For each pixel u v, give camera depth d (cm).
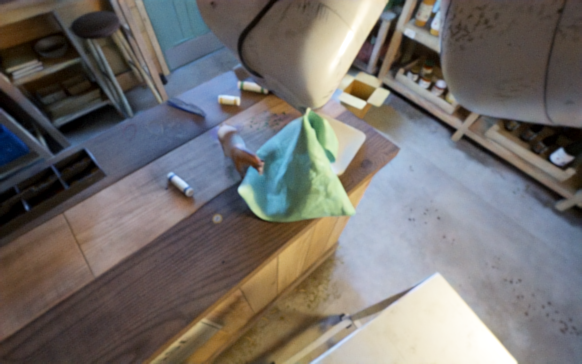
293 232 65.3
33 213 60.6
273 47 20.0
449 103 199.1
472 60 10.0
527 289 145.8
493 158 192.0
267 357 128.0
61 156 76.1
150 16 196.2
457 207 171.2
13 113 181.2
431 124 208.4
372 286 145.5
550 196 176.4
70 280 58.8
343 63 21.1
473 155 193.0
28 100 161.7
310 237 90.5
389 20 182.9
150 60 189.3
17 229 60.3
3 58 150.2
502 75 9.5
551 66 8.3
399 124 207.9
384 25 186.7
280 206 65.4
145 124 82.9
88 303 56.5
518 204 172.9
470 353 50.0
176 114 85.3
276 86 21.8
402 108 216.9
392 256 154.2
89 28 159.5
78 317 55.1
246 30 20.8
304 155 54.9
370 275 148.5
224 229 65.5
